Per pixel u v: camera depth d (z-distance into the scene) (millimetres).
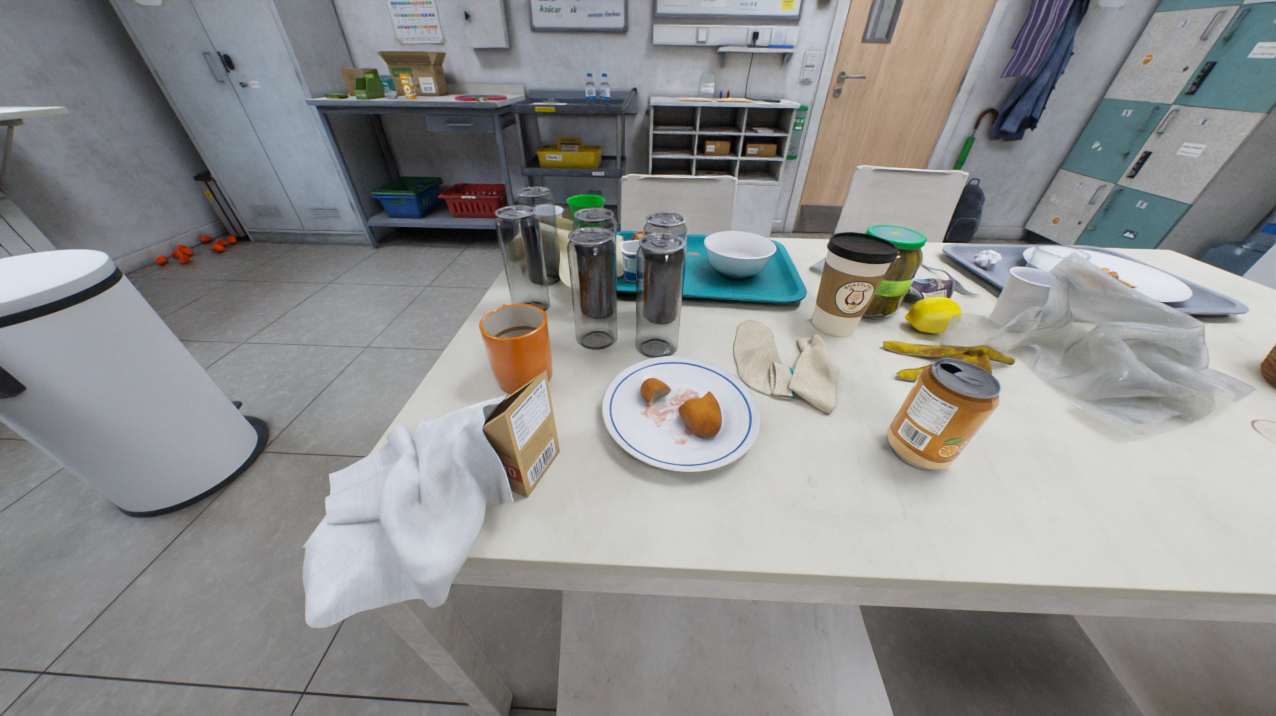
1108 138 2416
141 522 1114
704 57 2443
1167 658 542
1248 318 690
